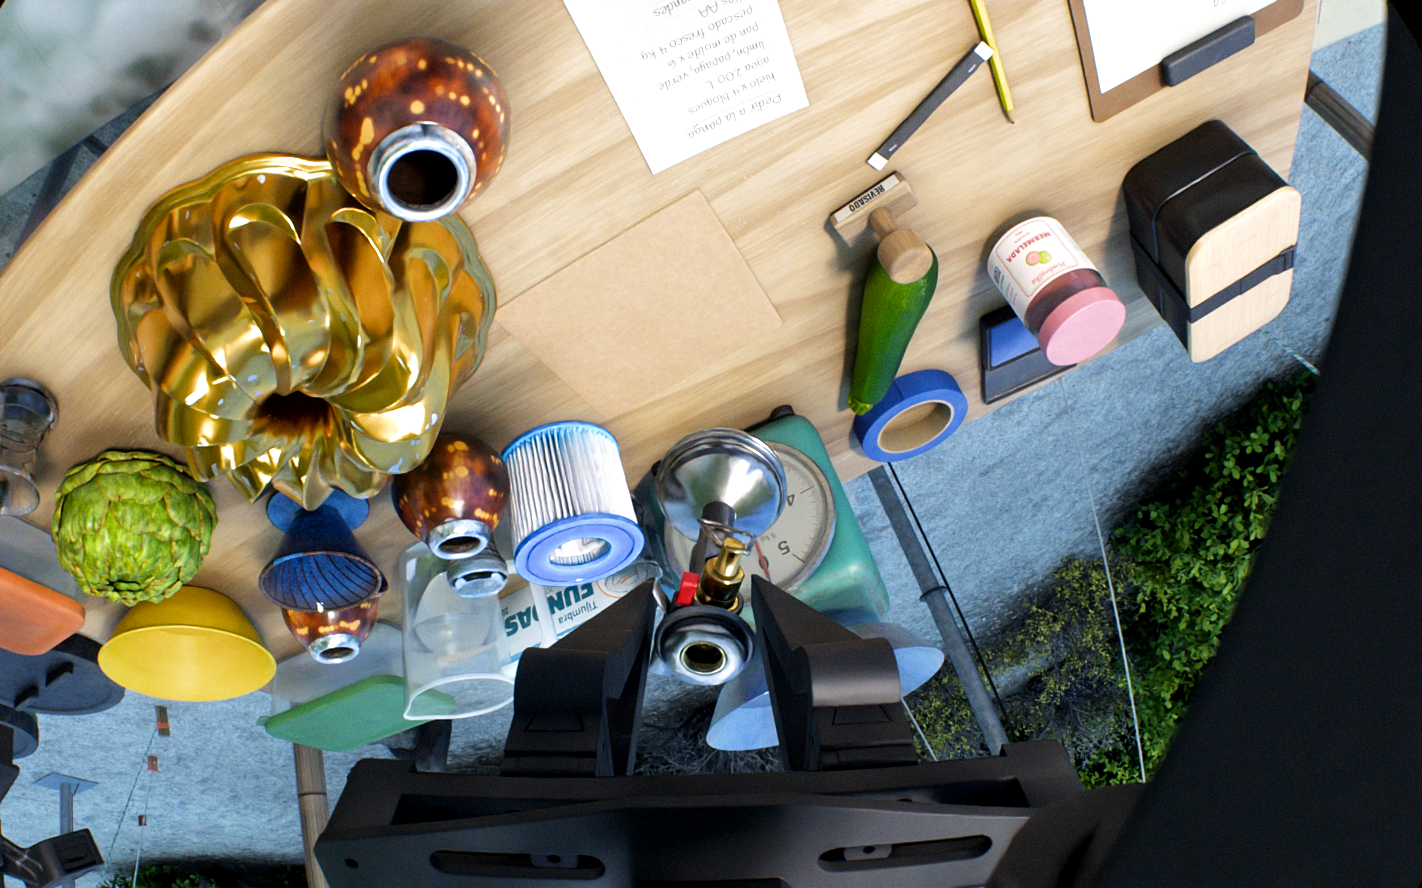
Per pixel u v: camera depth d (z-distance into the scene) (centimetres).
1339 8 63.5
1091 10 44.0
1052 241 56.9
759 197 51.8
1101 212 61.5
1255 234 52.7
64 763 277.4
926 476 266.4
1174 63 47.7
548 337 56.9
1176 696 513.1
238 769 325.2
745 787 14.7
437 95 32.9
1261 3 45.1
